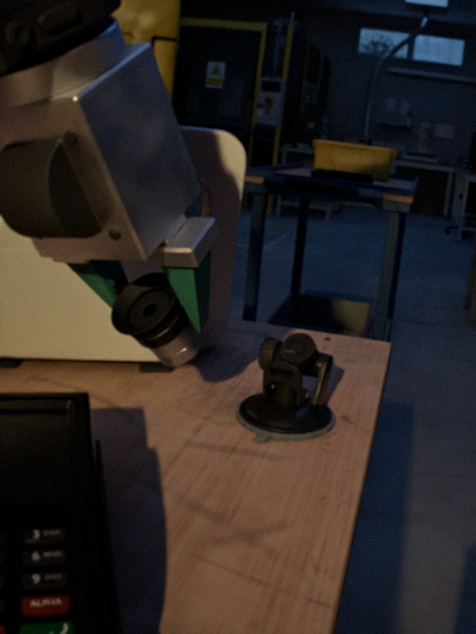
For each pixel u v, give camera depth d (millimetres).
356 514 315
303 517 305
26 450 255
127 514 282
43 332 422
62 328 426
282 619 231
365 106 10010
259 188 1777
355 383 494
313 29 9869
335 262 5103
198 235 313
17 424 272
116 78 265
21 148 260
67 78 246
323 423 403
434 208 9691
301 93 8067
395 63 9869
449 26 9717
